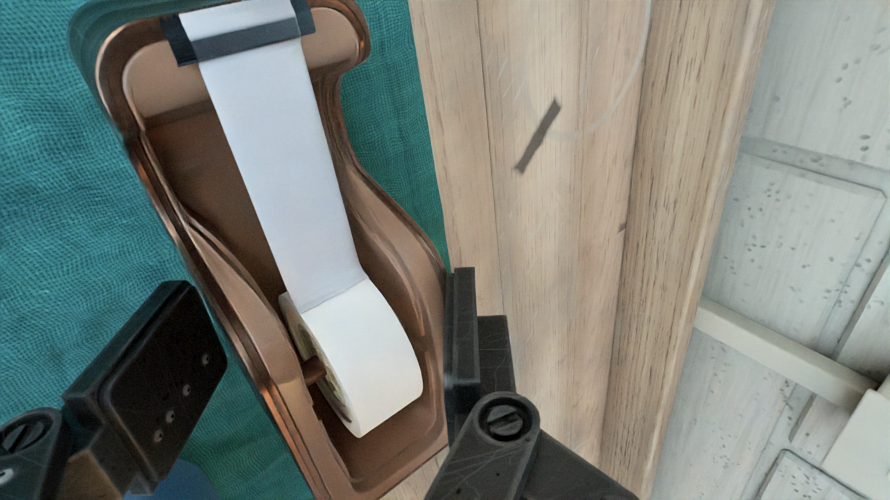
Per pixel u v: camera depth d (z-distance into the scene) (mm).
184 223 115
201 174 128
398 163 181
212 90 87
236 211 138
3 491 78
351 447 152
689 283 295
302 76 96
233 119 92
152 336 107
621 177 286
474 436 81
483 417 86
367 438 154
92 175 123
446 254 218
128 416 99
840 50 209
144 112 84
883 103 206
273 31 89
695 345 355
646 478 437
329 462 123
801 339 287
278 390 104
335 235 117
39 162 116
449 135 192
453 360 92
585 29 215
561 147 239
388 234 121
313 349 131
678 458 434
